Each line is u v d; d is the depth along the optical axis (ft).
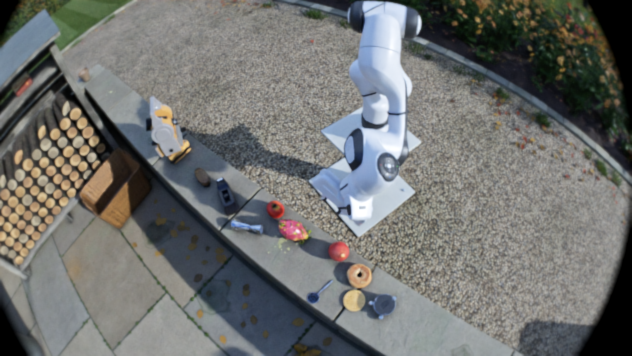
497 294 4.197
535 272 4.265
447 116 6.662
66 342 4.134
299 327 4.590
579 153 5.739
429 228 5.109
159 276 5.185
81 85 6.321
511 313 3.928
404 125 2.563
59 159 5.200
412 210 5.348
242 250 3.571
